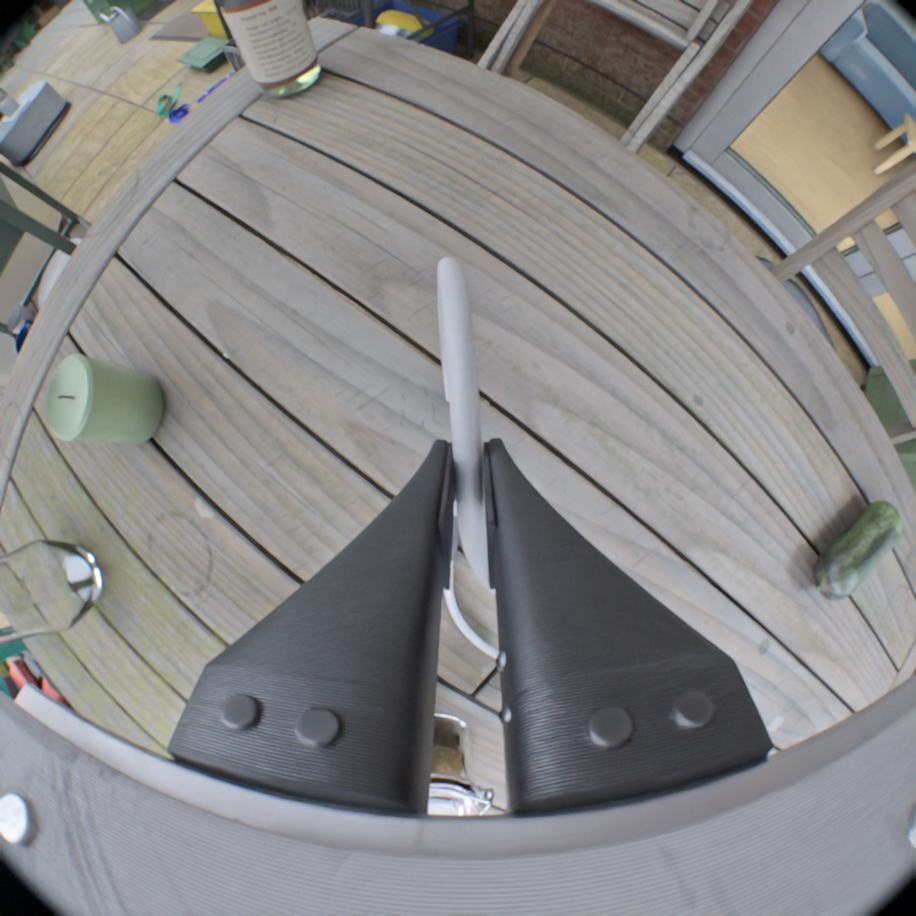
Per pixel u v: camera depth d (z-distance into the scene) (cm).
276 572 28.3
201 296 28.5
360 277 29.1
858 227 34.9
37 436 27.2
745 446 30.4
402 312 29.2
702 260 30.5
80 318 27.7
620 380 29.8
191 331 28.6
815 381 30.9
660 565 29.7
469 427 8.5
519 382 29.5
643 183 30.4
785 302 30.9
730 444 30.3
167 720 27.3
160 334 28.2
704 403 30.2
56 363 27.4
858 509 31.1
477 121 29.8
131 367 28.0
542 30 86.5
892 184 26.1
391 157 29.5
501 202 29.8
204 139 28.6
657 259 31.1
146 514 27.8
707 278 30.5
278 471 28.6
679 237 30.4
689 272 30.4
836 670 30.7
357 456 28.8
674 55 70.0
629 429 29.8
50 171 96.6
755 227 112.9
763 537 30.3
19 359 27.0
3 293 73.1
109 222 27.9
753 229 112.8
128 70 99.2
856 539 27.0
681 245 30.4
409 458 29.0
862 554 25.9
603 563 5.3
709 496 30.0
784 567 30.3
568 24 79.0
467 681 28.9
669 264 30.5
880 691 31.3
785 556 30.4
